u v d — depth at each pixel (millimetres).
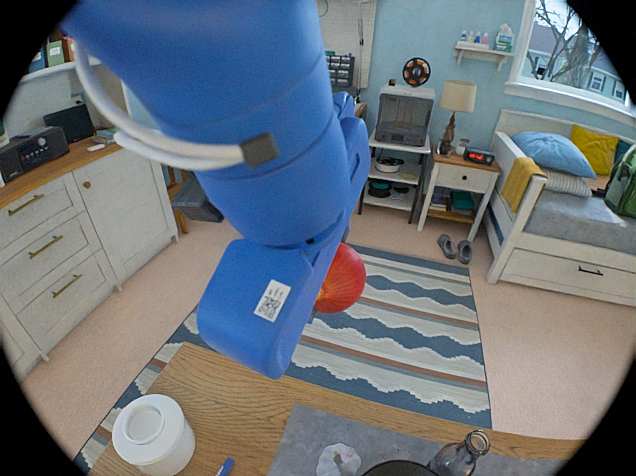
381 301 1670
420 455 410
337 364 1334
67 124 1383
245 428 437
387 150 2615
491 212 2293
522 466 383
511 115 2124
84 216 1308
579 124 1966
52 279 1192
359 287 266
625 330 1480
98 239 1410
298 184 118
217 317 156
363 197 2383
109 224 1469
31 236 1067
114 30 59
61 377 1159
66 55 1164
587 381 1236
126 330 1417
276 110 90
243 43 71
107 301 1564
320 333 1472
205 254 1960
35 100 1247
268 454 407
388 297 1698
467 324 1547
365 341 1443
